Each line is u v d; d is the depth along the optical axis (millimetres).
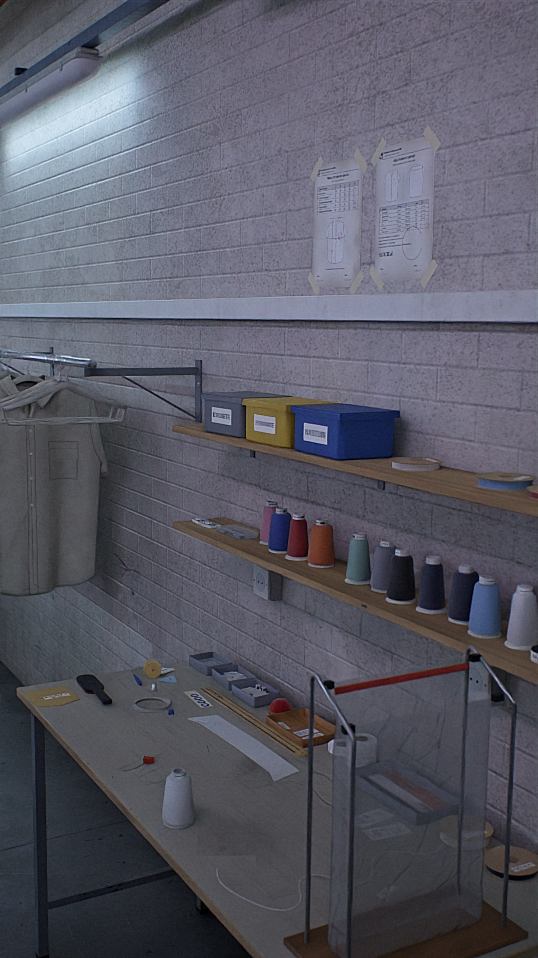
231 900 1859
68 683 2953
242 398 2646
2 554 3675
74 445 3736
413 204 2281
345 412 2254
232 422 2696
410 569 2173
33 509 3679
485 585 1943
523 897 1881
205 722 2676
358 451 2281
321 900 1862
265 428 2537
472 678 2135
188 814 2120
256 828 2124
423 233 2257
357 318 2426
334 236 2559
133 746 2523
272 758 2461
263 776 2366
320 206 2606
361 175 2445
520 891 1900
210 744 2541
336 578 2383
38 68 3918
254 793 2281
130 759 2449
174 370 3225
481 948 1705
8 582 3688
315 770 2402
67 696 2847
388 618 2113
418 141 2253
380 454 2311
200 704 2804
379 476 2111
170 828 2119
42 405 3627
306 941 1711
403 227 2317
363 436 2282
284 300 2711
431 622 2043
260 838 2083
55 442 3709
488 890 1902
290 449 2455
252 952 1728
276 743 2552
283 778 2357
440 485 1943
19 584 3686
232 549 2701
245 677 2978
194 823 2141
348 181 2493
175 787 2109
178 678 3006
